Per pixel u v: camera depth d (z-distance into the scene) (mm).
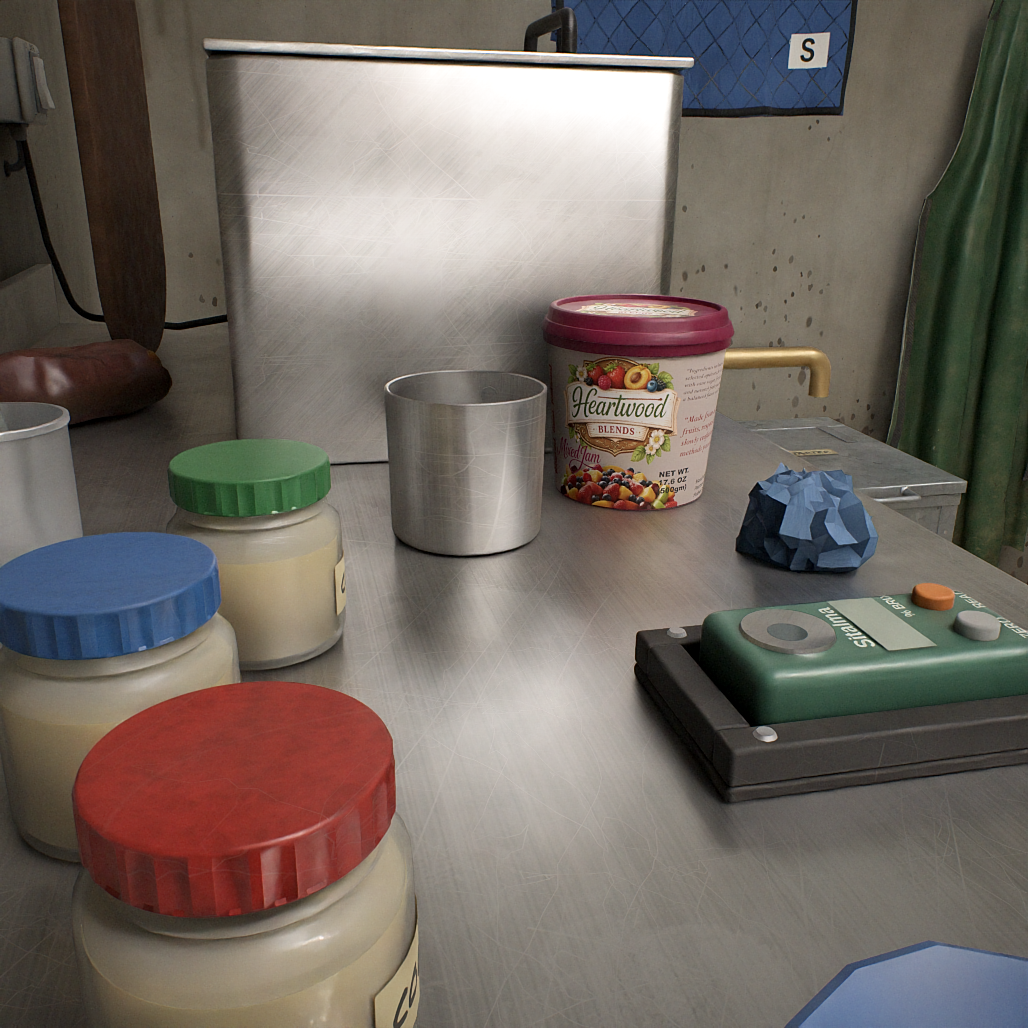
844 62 1710
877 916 280
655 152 656
